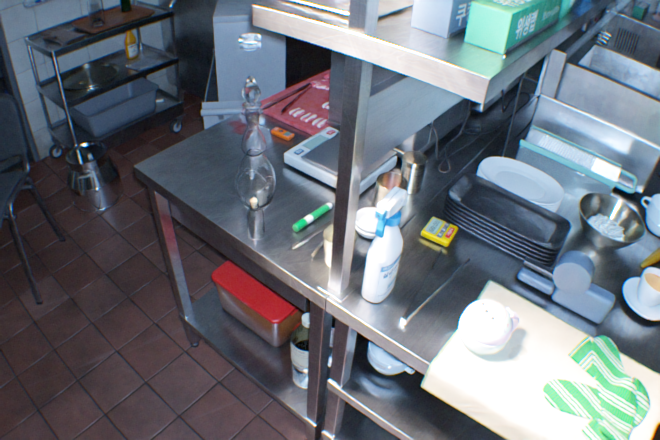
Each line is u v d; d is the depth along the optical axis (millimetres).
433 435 1055
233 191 1197
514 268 1033
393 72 1183
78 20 2413
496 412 770
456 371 822
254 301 1533
